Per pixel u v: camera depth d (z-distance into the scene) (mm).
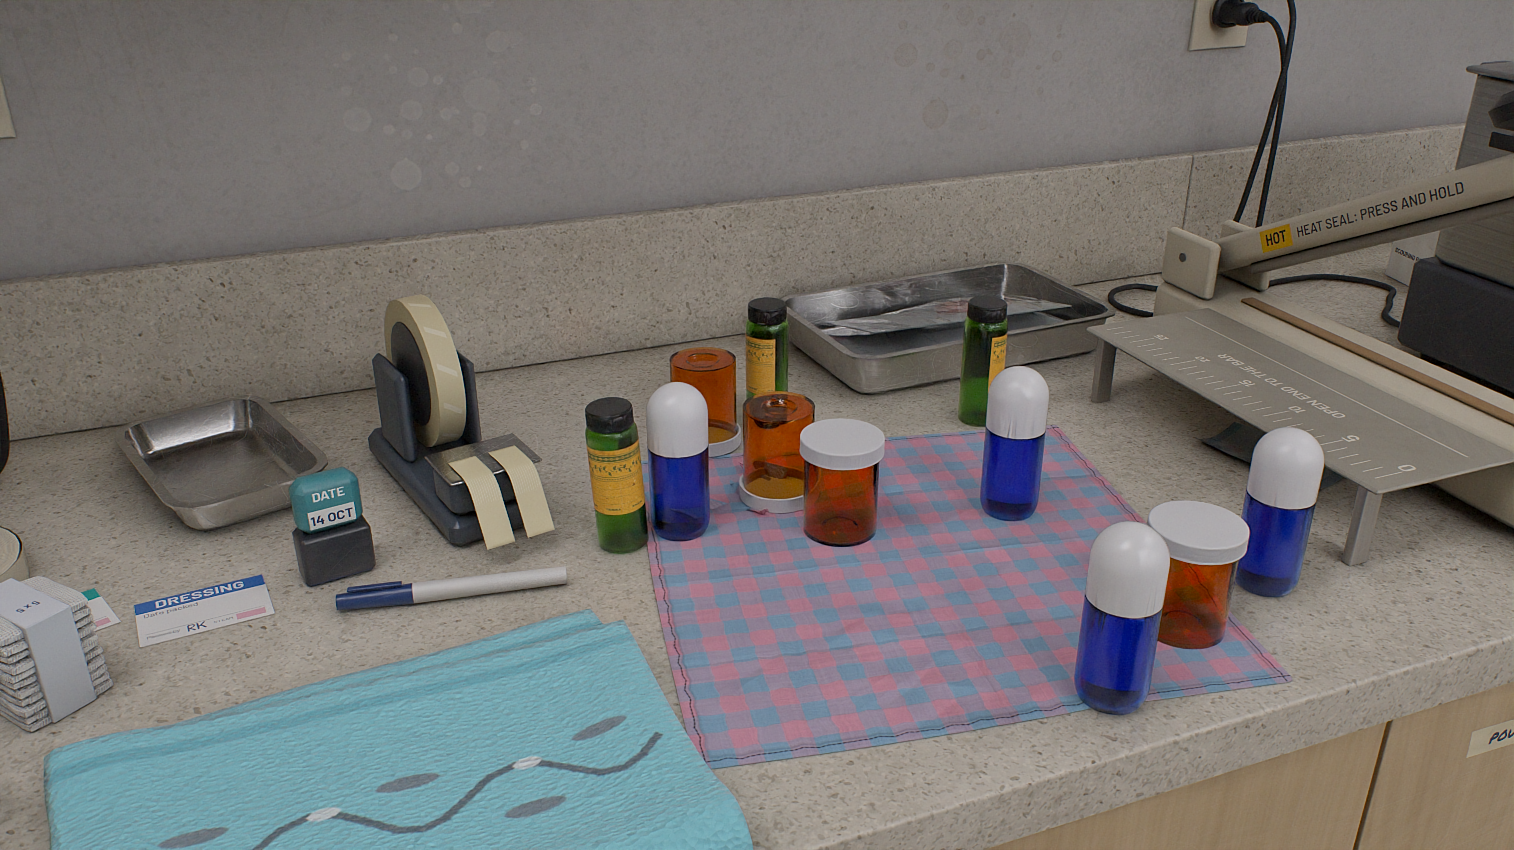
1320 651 726
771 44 1096
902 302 1208
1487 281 1036
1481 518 866
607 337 1127
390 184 1022
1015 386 819
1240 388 913
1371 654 723
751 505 875
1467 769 827
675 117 1090
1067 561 813
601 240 1088
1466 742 813
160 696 688
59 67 902
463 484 813
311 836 564
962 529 850
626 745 616
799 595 777
